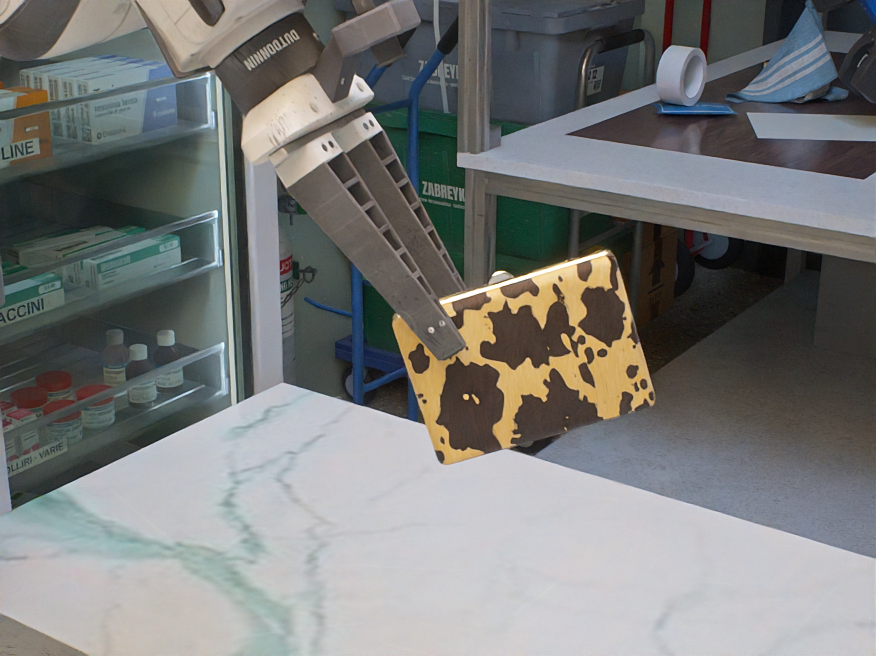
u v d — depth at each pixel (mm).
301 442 1444
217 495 1336
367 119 813
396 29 737
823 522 2552
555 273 782
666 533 1272
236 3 695
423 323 776
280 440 1448
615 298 781
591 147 2488
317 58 765
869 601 1167
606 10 3095
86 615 1143
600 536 1266
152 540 1256
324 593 1175
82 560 1223
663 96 2706
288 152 734
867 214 2106
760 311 3574
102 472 1380
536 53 3015
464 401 797
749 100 2849
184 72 762
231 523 1286
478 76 2388
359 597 1170
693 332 4094
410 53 3213
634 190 2281
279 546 1247
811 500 2630
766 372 3203
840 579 1199
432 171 3275
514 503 1324
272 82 756
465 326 787
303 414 1508
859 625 1134
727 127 2633
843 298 3286
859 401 3054
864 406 3030
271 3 754
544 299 782
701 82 2736
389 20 737
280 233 3112
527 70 3048
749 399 3062
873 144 2513
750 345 3357
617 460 2783
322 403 1535
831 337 3330
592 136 2561
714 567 1217
